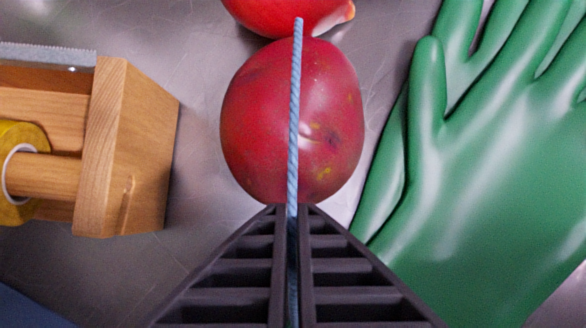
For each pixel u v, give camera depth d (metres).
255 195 0.234
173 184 0.277
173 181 0.277
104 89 0.198
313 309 0.096
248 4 0.229
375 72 0.280
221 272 0.112
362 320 0.103
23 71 0.222
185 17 0.287
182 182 0.277
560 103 0.266
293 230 0.140
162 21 0.287
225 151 0.231
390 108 0.278
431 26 0.282
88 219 0.193
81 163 0.196
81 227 0.193
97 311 0.270
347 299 0.101
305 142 0.213
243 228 0.129
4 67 0.217
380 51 0.282
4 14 0.290
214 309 0.101
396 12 0.284
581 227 0.254
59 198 0.213
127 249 0.274
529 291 0.251
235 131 0.220
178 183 0.277
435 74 0.263
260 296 0.100
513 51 0.267
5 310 0.269
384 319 0.103
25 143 0.221
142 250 0.273
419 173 0.263
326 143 0.218
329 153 0.219
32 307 0.269
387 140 0.270
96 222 0.193
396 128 0.271
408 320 0.100
